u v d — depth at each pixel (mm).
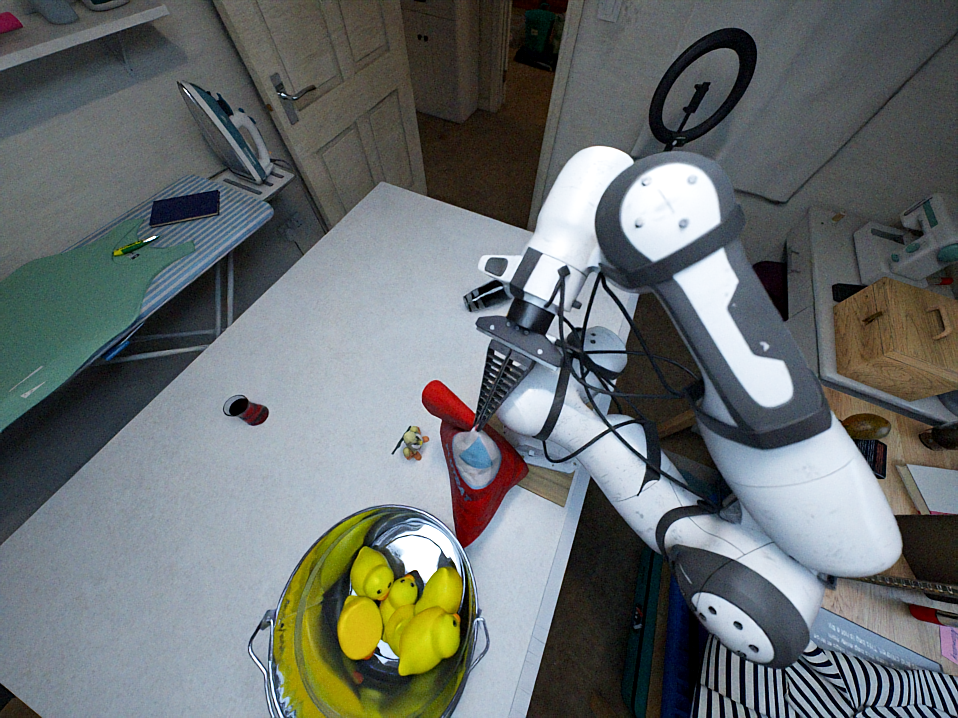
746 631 289
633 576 1316
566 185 334
